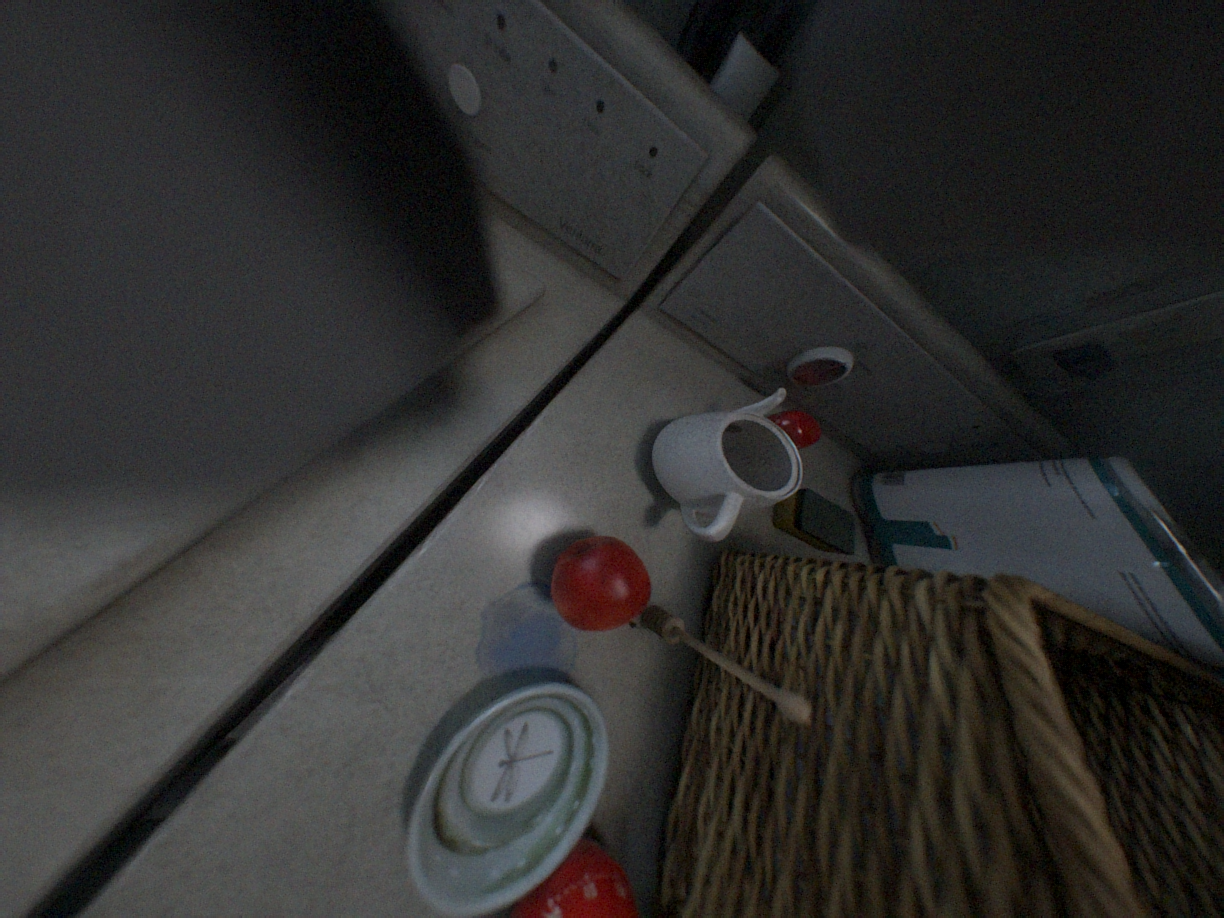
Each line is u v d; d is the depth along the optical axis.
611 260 0.289
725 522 0.180
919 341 0.265
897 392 0.313
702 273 0.269
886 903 0.096
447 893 0.112
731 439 0.292
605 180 0.229
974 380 0.281
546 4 0.167
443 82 0.208
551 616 0.181
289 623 0.133
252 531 0.139
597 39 0.172
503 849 0.129
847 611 0.149
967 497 0.299
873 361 0.290
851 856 0.106
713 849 0.141
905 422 0.347
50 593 0.098
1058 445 0.318
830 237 0.220
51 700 0.103
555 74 0.185
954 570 0.295
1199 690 0.892
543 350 0.255
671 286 0.297
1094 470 0.246
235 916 0.103
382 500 0.166
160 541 0.113
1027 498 0.267
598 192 0.238
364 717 0.133
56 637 0.100
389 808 0.127
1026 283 0.270
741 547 0.272
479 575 0.173
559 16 0.170
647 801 0.168
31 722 0.100
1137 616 0.213
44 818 0.095
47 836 0.094
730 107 0.202
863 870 0.104
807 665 0.153
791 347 0.308
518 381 0.233
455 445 0.194
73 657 0.107
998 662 0.299
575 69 0.180
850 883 0.103
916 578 0.140
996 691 0.102
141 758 0.106
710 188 0.218
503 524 0.189
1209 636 0.192
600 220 0.258
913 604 0.132
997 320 0.304
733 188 0.281
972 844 0.089
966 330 0.322
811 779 0.126
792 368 0.311
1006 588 0.115
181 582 0.124
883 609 0.138
